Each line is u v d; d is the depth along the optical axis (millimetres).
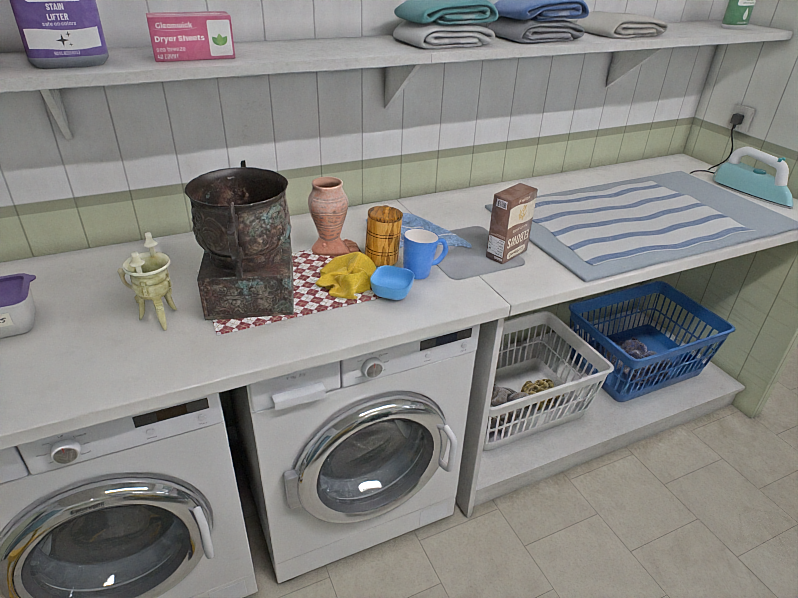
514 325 2225
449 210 1820
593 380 1979
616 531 1876
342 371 1334
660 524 1902
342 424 1383
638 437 2191
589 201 1878
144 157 1493
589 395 2245
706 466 2114
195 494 1326
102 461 1183
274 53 1332
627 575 1749
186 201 1599
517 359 2420
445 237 1629
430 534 1848
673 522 1910
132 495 1208
